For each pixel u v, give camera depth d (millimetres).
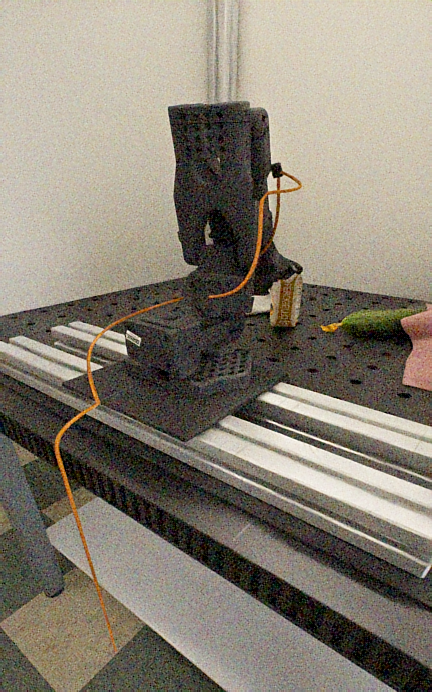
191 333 298
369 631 185
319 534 235
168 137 751
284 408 310
